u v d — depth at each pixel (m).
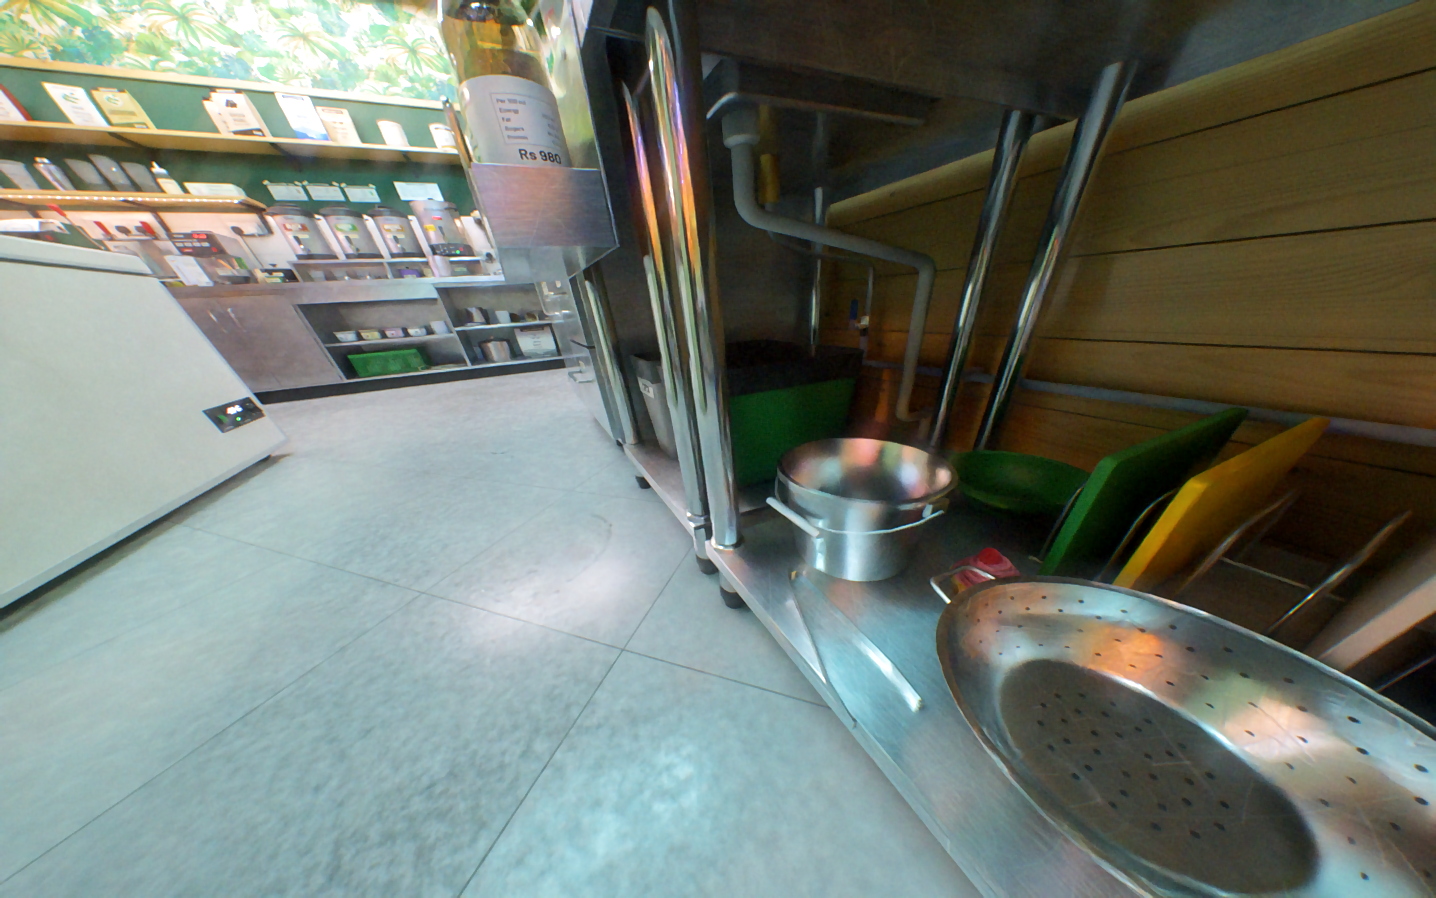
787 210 0.858
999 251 0.579
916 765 0.268
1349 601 0.354
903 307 0.816
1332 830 0.209
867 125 0.464
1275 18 0.353
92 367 0.894
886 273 0.824
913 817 0.337
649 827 0.343
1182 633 0.290
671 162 0.283
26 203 2.115
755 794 0.360
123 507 0.852
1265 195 0.402
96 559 0.831
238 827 0.363
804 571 0.463
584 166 0.370
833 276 0.957
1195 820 0.224
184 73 2.152
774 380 0.578
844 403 0.673
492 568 0.710
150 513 0.899
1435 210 0.333
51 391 0.803
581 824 0.348
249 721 0.461
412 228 2.646
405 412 1.989
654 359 0.817
